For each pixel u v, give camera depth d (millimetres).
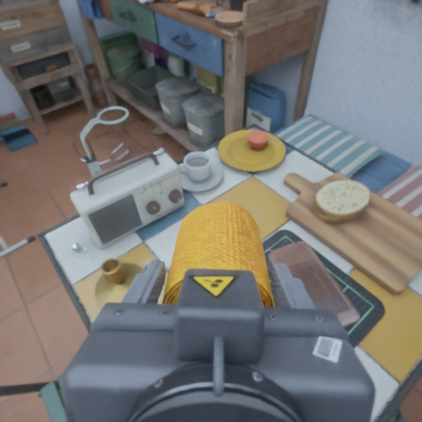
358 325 497
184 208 691
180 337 106
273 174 757
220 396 86
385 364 459
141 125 2250
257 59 1110
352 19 1141
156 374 104
